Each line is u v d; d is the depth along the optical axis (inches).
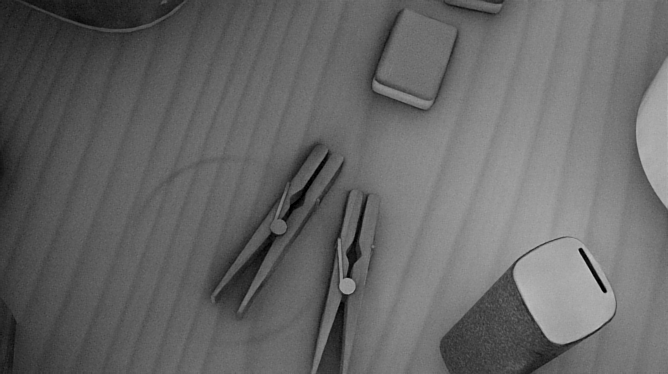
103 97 13.38
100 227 12.60
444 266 12.97
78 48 13.65
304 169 12.87
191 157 13.17
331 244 12.90
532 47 14.62
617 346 12.80
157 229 12.69
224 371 12.03
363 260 12.45
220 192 13.01
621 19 15.06
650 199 13.79
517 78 14.35
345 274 12.34
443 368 12.39
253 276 12.59
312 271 12.71
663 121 12.60
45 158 12.90
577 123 14.16
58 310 12.08
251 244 12.35
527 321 9.18
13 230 12.43
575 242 9.40
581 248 9.42
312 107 13.71
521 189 13.59
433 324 12.62
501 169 13.68
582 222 13.50
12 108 13.14
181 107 13.46
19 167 12.80
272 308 12.44
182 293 12.37
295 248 12.82
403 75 13.48
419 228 13.15
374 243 12.98
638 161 14.02
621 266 13.29
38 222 12.52
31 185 12.72
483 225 13.29
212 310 12.33
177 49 13.84
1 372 11.14
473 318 10.70
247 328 12.29
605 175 13.85
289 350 12.24
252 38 14.07
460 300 12.80
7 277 12.17
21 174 12.76
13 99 13.20
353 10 14.48
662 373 12.72
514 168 13.71
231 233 12.79
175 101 13.49
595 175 13.83
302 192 12.92
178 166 13.09
